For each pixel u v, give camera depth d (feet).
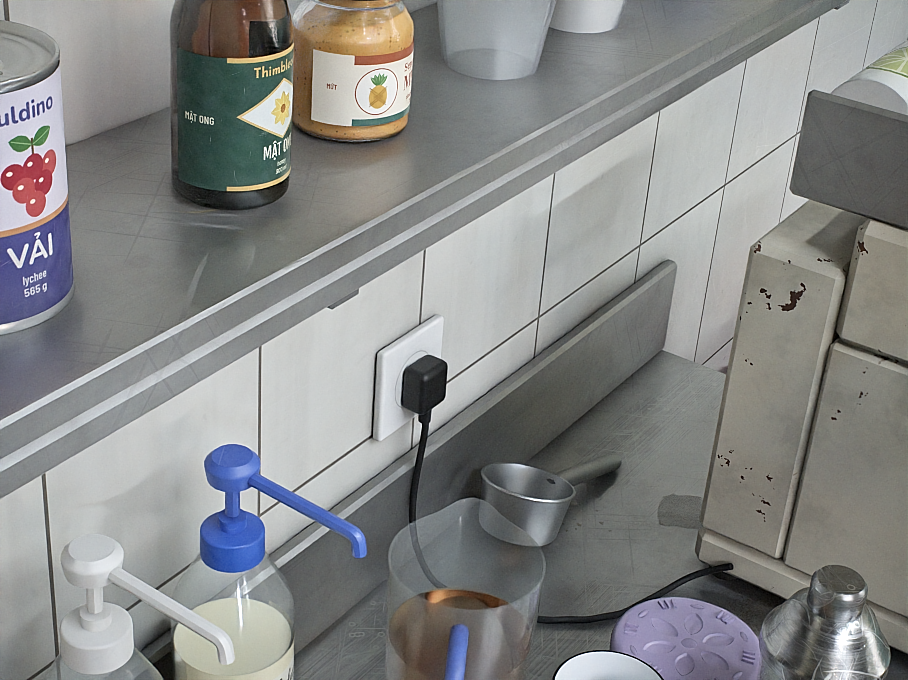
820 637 3.433
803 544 4.252
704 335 6.116
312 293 2.431
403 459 4.295
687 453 5.068
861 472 4.057
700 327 6.045
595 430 5.147
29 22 2.659
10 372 2.150
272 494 3.152
